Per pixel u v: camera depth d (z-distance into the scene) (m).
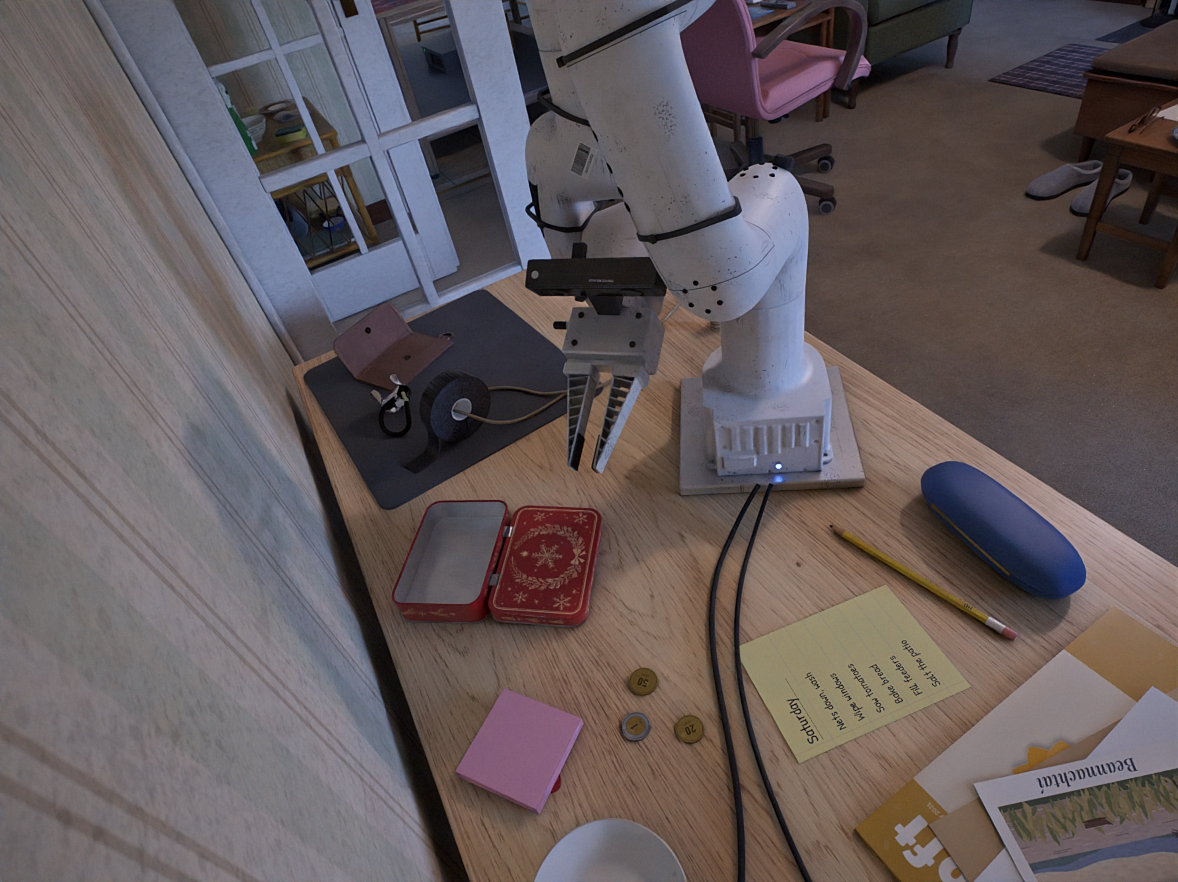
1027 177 2.560
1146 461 1.573
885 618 0.596
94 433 0.308
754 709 0.561
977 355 1.922
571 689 0.601
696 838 0.501
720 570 0.657
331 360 1.054
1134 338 1.861
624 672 0.604
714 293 0.528
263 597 0.433
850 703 0.549
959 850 0.463
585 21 0.434
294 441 0.886
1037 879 0.443
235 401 0.645
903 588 0.614
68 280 0.370
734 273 0.515
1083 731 0.503
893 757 0.516
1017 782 0.484
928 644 0.573
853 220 2.560
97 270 0.429
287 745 0.351
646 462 0.783
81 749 0.196
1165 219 2.221
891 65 3.615
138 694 0.239
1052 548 0.574
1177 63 2.181
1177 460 1.560
